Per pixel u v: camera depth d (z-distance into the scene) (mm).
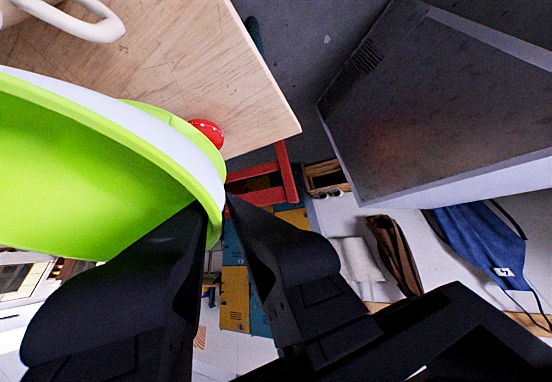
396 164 469
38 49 150
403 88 471
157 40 150
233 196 94
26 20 132
